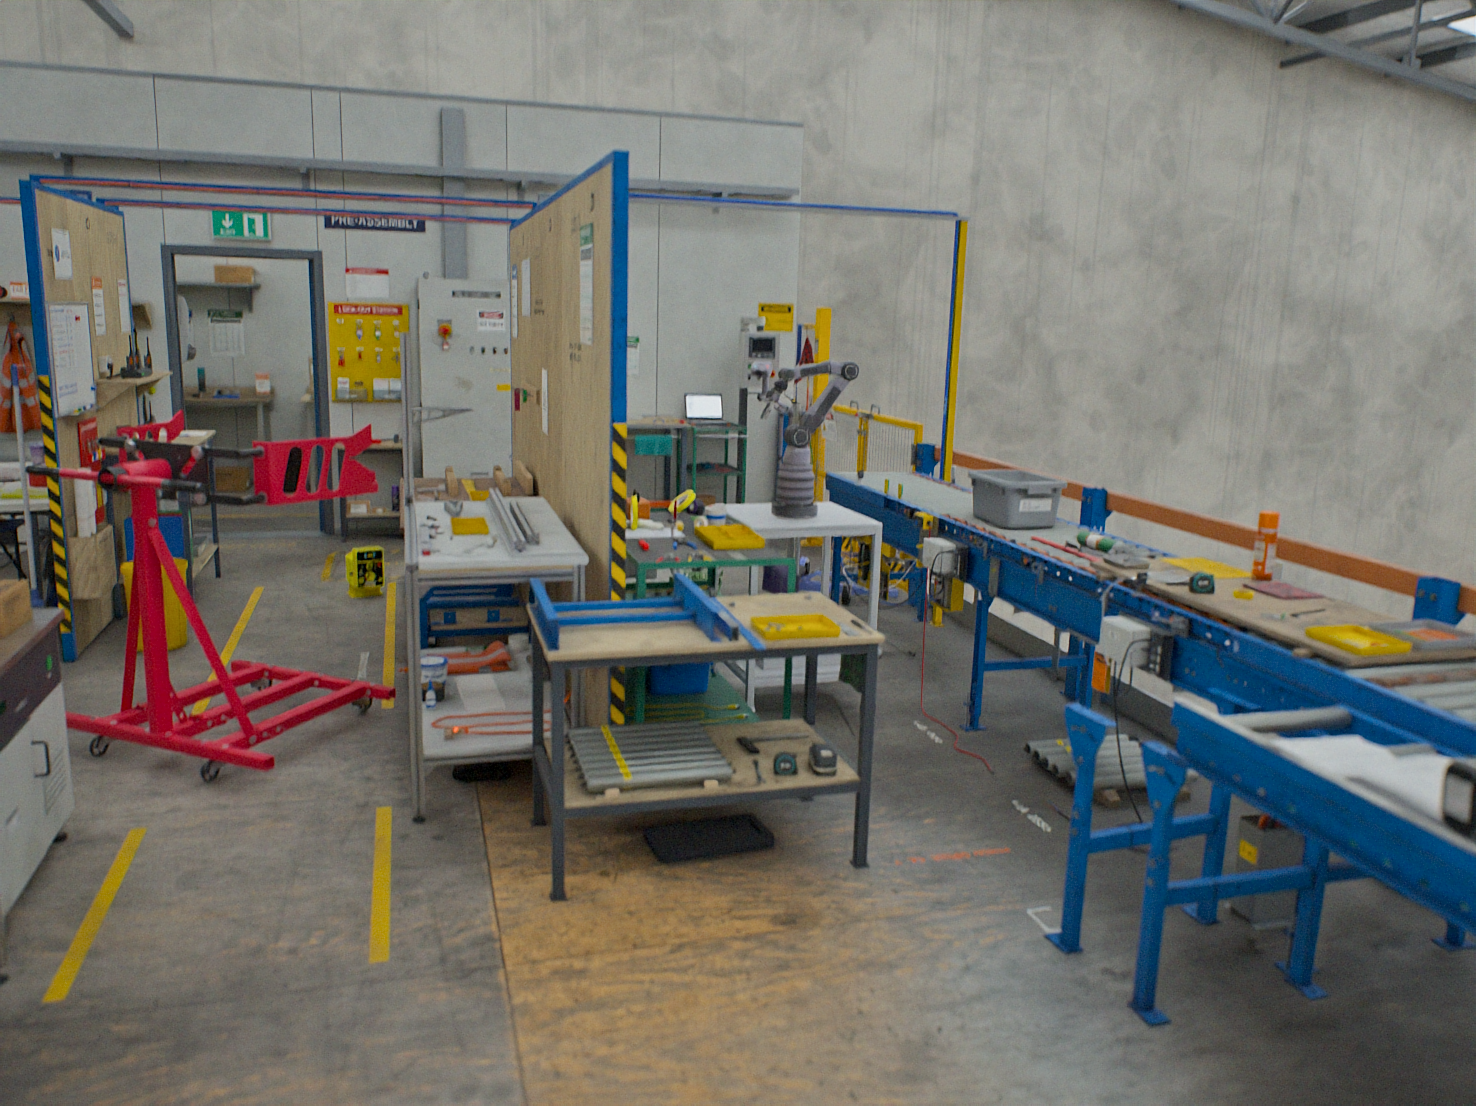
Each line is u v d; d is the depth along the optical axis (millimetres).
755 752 3772
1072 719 3125
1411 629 3271
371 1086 2566
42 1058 2629
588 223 4093
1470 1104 2612
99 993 2880
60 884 3408
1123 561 4084
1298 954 3059
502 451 8461
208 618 6299
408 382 4678
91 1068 2599
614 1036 2768
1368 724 2811
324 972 2998
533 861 3634
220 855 3614
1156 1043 2801
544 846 3737
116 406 6415
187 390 10631
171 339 8101
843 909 3394
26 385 7785
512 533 3930
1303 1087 2654
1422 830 2101
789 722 4076
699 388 9217
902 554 5555
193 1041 2704
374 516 8459
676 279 8991
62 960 3018
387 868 3560
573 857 3668
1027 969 3106
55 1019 2771
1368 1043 2825
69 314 5508
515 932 3217
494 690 4460
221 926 3204
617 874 3565
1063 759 4403
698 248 8989
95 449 5798
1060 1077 2665
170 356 8121
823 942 3211
